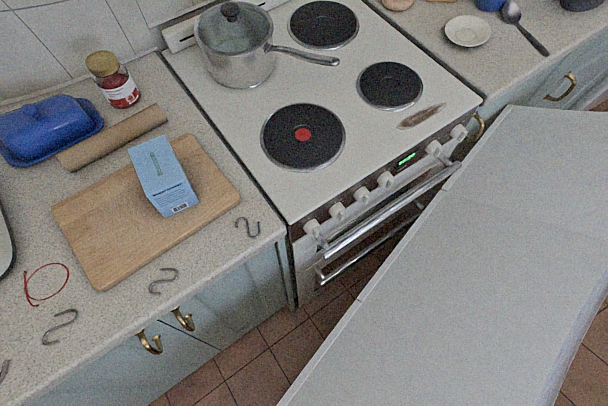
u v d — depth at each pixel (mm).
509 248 808
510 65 888
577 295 712
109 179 737
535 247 792
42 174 768
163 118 803
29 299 651
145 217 696
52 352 611
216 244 689
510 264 784
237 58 796
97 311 637
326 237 927
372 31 967
